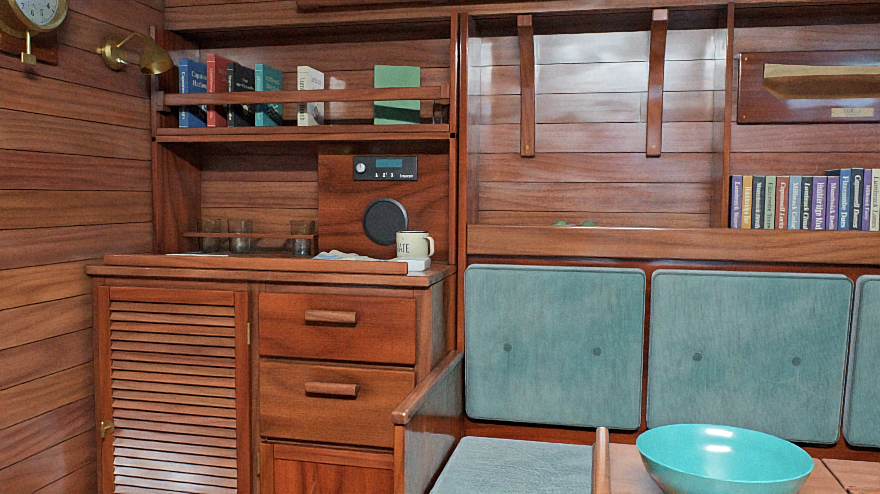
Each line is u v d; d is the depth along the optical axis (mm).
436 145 2024
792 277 1719
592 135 2061
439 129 1909
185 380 1800
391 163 2046
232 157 2310
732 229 1796
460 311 1961
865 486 815
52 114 1717
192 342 1787
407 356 1664
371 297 1676
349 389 1668
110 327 1836
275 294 1727
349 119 2216
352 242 2096
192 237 2295
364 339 1685
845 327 1709
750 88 1943
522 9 1920
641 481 830
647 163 2032
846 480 833
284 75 2254
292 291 1739
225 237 2333
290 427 1740
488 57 2111
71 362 1799
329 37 2213
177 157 2202
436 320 1727
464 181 1936
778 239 1773
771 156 1959
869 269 1760
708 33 1975
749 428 1799
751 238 1786
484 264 1918
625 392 1852
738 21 1956
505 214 2129
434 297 1700
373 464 1700
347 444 1733
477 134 2087
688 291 1771
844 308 1700
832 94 1894
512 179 2118
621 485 818
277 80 2195
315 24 2067
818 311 1712
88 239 1851
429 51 2148
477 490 1552
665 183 2025
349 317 1657
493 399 1935
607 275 1812
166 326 1807
